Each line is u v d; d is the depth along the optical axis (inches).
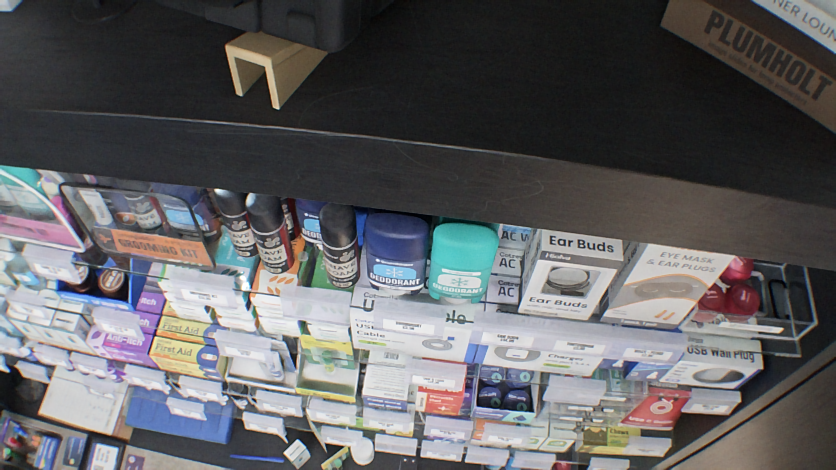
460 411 43.07
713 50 18.53
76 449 58.43
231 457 59.59
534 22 18.93
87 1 18.97
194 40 17.91
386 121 16.20
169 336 37.20
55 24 18.52
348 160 16.76
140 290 31.14
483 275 23.24
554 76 17.52
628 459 45.59
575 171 15.95
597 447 41.33
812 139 16.92
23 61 17.46
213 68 17.19
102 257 31.64
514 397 37.58
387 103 16.57
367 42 17.98
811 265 17.92
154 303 38.38
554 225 18.06
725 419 30.95
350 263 23.79
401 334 28.34
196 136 16.59
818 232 16.46
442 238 21.71
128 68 17.18
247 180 18.06
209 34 18.07
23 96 16.53
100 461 57.77
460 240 21.66
